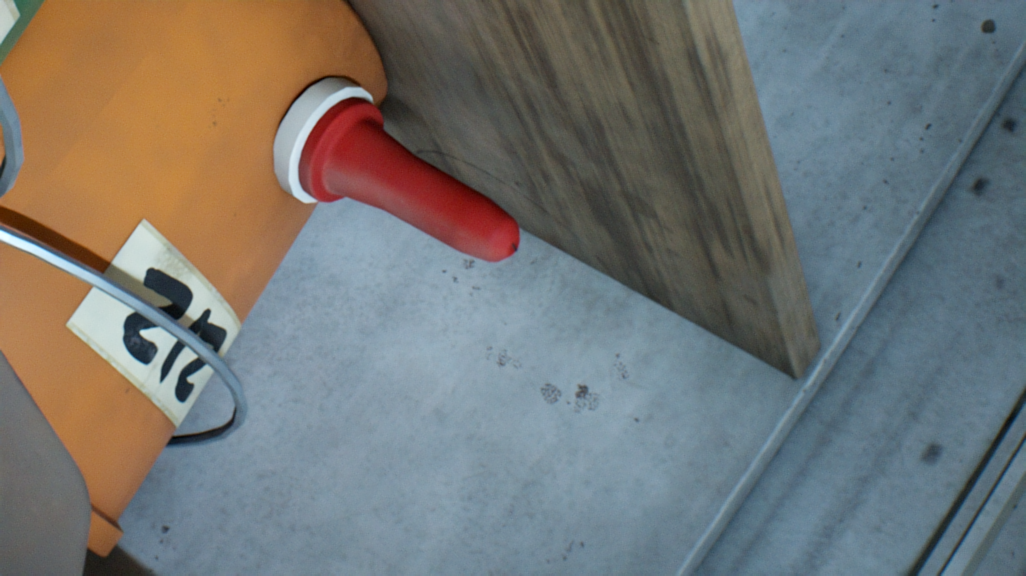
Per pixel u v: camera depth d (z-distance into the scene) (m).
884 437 0.777
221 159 0.718
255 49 0.724
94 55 0.700
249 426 0.863
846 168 0.826
